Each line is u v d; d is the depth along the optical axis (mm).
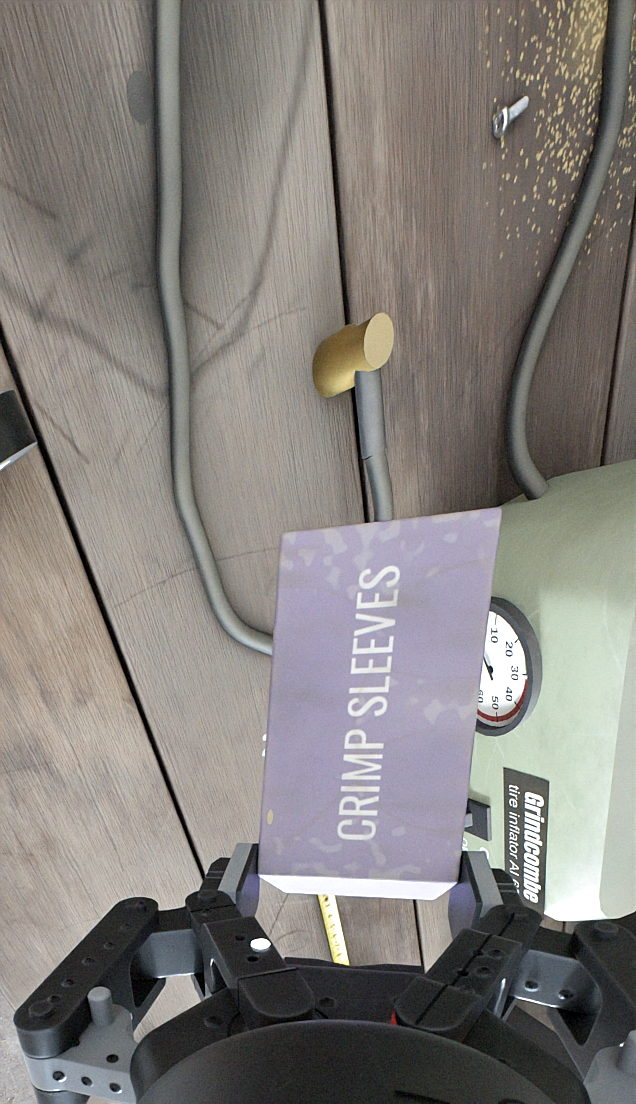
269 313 289
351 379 294
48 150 245
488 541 170
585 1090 108
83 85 241
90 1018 138
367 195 283
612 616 291
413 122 278
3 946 403
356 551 179
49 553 303
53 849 382
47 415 278
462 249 304
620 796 345
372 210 286
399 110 275
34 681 330
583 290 332
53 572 308
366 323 274
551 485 355
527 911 149
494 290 317
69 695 340
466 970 125
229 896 167
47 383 273
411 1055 77
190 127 255
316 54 259
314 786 189
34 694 333
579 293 332
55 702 339
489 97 283
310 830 191
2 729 336
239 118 259
